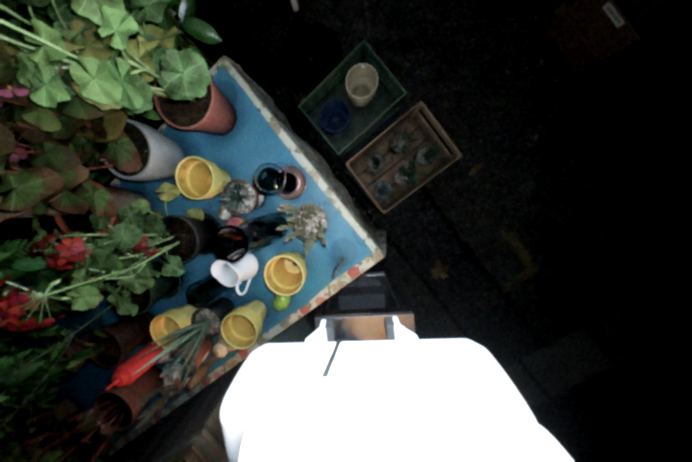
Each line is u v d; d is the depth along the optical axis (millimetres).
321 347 167
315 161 597
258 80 1223
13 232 1604
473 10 1046
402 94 853
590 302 1158
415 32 1090
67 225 470
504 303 1217
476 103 1099
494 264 1195
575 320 1180
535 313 1202
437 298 1261
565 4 997
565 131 1066
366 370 141
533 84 1056
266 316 585
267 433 52
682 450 1202
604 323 1165
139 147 434
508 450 92
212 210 563
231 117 492
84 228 467
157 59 319
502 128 1099
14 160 291
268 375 146
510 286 1200
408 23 1089
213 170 451
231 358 622
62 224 471
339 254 536
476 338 1265
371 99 879
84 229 469
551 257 1152
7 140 262
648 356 1158
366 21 1112
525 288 1191
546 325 1204
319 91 898
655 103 1004
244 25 1192
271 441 51
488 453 93
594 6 818
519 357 1247
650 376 1170
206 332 504
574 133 1062
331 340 208
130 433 716
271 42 1186
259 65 1211
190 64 276
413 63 1111
